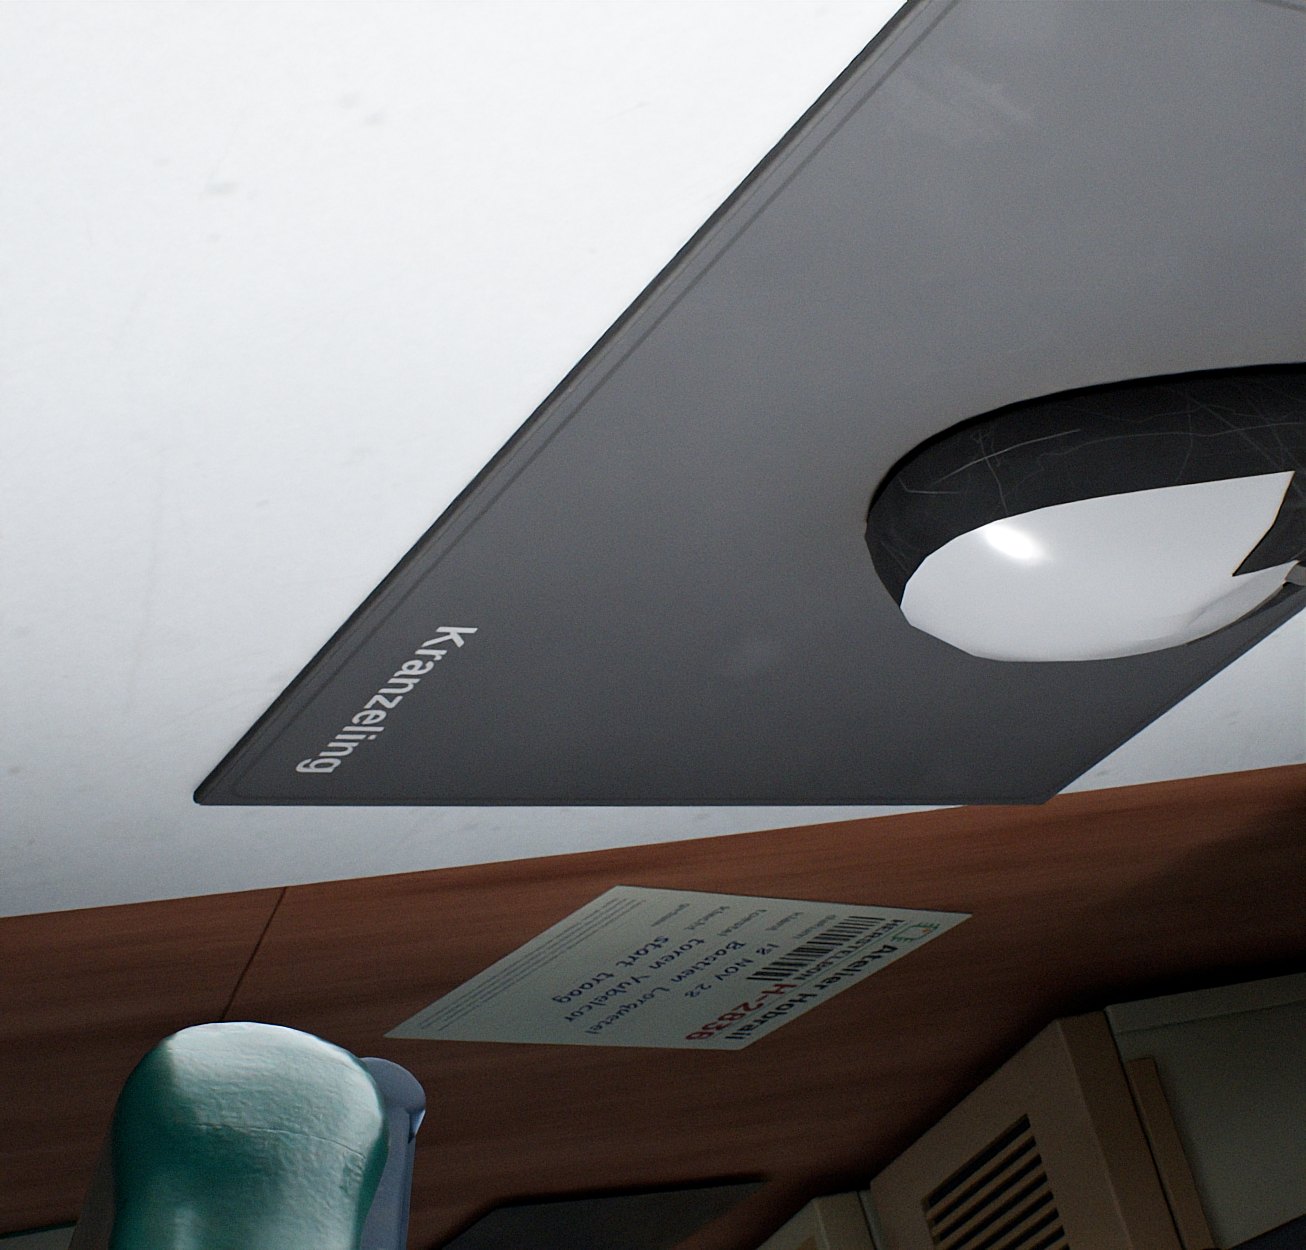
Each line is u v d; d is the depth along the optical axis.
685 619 0.601
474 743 0.629
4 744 0.580
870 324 0.513
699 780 0.680
